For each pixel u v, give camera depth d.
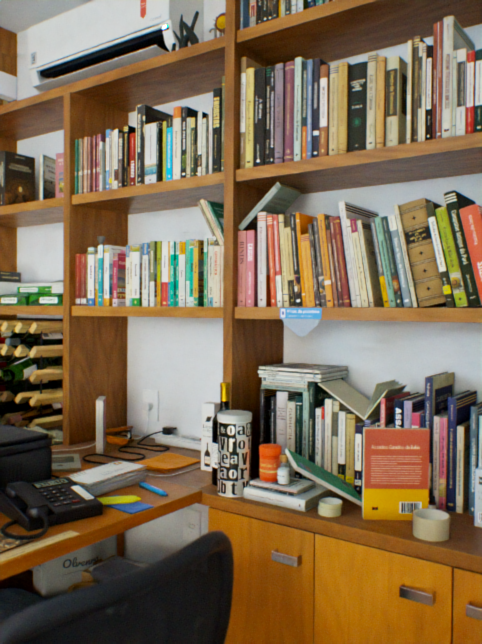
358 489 1.735
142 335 2.505
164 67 2.052
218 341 2.279
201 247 1.981
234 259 1.869
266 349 2.023
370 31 1.776
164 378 2.437
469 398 1.677
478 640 1.320
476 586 1.321
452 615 1.361
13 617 0.632
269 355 2.039
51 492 1.535
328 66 1.701
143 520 1.539
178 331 2.392
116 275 2.183
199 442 2.240
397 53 1.869
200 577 0.839
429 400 1.617
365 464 1.521
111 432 2.369
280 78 1.782
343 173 1.745
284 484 1.672
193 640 0.848
